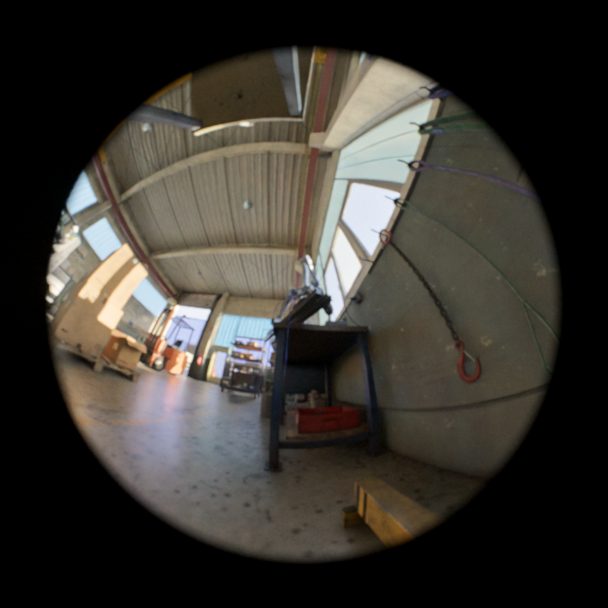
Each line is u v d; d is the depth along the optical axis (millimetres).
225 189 3178
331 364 1728
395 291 675
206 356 5505
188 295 7599
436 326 382
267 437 701
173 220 3617
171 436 286
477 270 201
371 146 728
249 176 2998
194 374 4656
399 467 216
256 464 336
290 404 1647
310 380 1531
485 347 160
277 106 127
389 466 247
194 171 2275
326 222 3135
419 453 223
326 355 1391
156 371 2111
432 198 321
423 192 358
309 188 2694
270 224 4651
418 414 341
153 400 562
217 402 1555
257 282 7428
